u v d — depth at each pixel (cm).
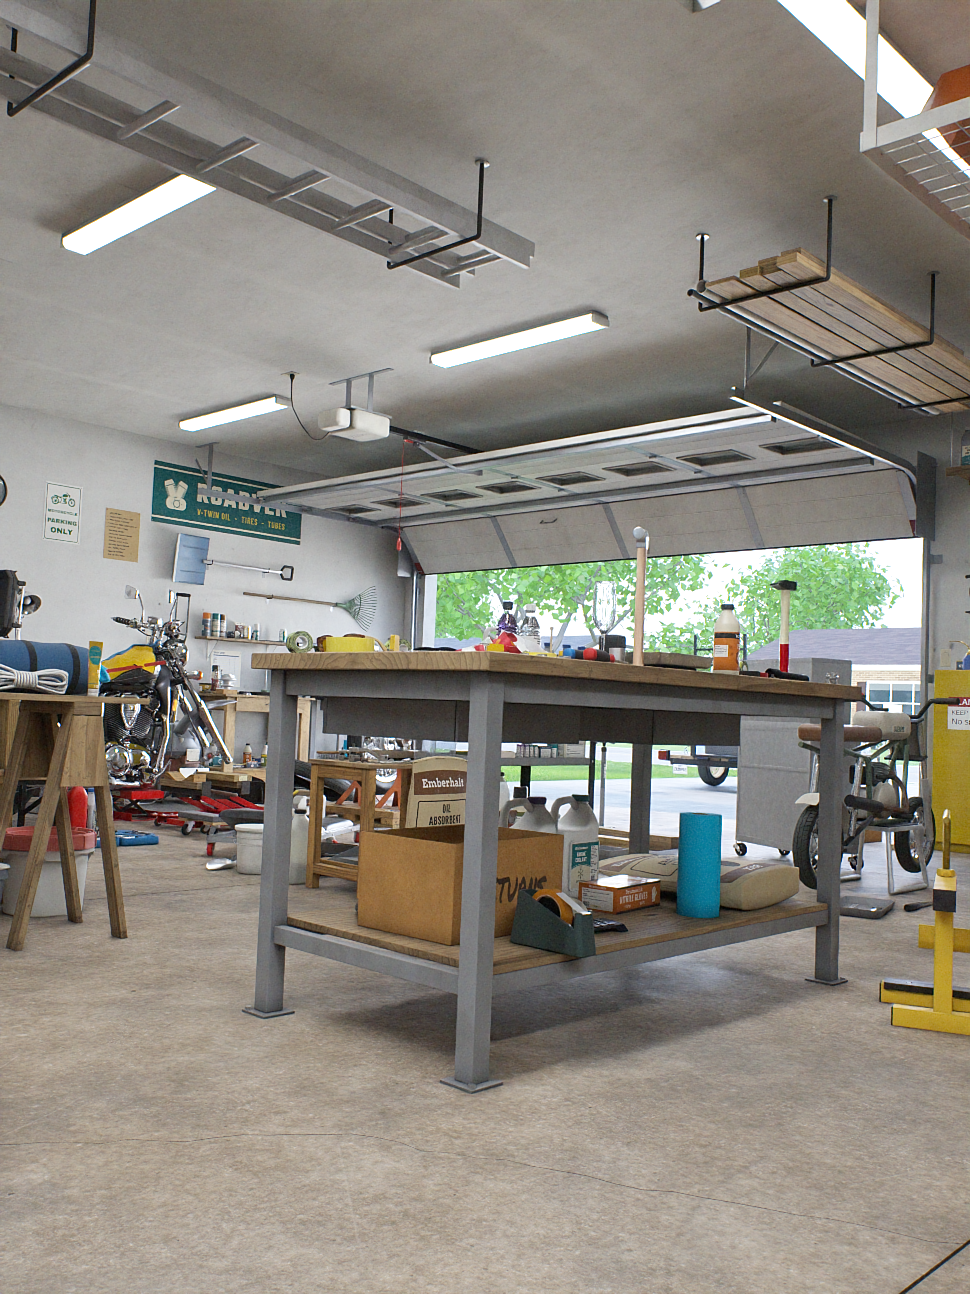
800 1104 227.3
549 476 843.3
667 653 279.8
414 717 271.4
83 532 898.3
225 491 991.2
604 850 574.0
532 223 501.5
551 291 581.2
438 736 265.4
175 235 530.3
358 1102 218.0
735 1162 196.0
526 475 846.0
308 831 474.0
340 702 290.4
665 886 329.4
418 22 358.2
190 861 534.1
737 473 804.0
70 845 376.7
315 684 272.3
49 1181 177.0
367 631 1104.8
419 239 461.8
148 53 352.3
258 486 1015.7
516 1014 286.4
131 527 927.4
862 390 730.0
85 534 899.4
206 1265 152.7
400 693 251.7
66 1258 153.1
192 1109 210.7
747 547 870.0
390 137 431.1
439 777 459.6
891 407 766.0
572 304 598.4
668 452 754.9
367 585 1105.2
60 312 643.7
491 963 232.7
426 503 969.7
